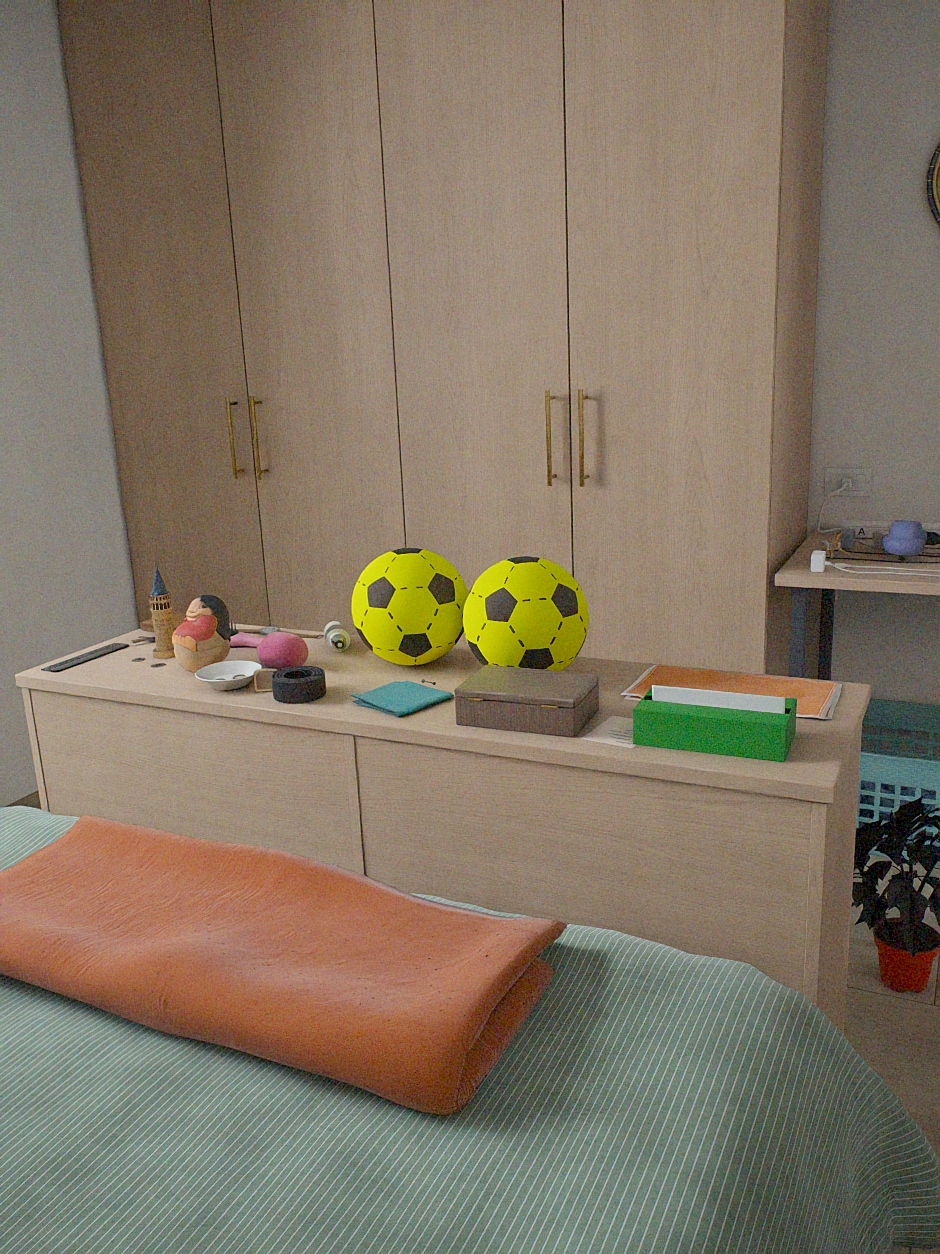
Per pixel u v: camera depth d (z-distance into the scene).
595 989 1.187
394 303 2.685
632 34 2.274
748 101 2.209
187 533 3.183
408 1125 1.010
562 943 1.274
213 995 1.122
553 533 2.657
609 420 2.517
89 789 1.854
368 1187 0.933
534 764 1.440
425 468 2.769
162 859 1.454
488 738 1.459
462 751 1.487
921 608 2.868
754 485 2.407
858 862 2.035
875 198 2.663
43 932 1.264
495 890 1.524
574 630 1.610
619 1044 1.095
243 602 3.157
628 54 2.288
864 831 2.034
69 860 1.468
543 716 1.455
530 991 1.164
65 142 2.989
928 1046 1.942
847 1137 1.103
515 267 2.522
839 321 2.773
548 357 2.543
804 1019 1.146
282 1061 1.077
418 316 2.666
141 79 2.843
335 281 2.743
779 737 1.328
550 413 2.578
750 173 2.243
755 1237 0.885
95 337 3.144
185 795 1.753
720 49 2.207
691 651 2.577
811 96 2.474
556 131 2.397
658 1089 1.020
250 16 2.655
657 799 1.372
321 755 1.602
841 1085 1.128
